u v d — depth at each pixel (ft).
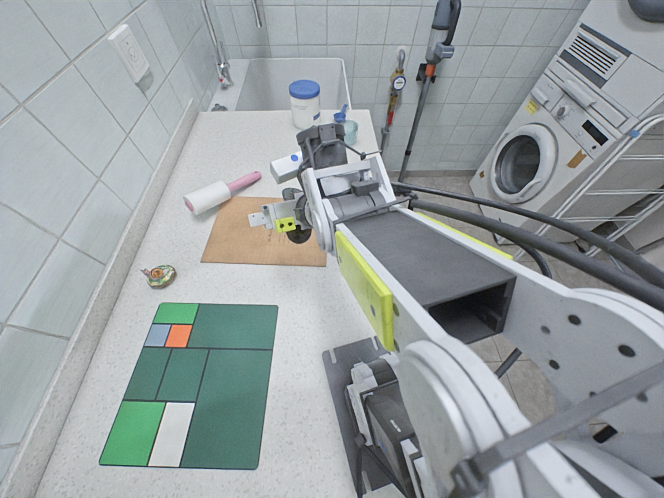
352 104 4.892
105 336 1.544
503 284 0.362
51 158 1.314
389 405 0.674
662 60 2.680
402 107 4.987
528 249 0.738
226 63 3.460
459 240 0.459
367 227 0.597
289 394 1.392
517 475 0.180
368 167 0.836
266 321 1.603
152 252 1.877
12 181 1.139
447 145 5.822
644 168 3.593
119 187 1.768
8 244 1.118
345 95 3.605
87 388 1.390
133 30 1.934
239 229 1.987
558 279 5.047
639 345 0.236
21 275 1.165
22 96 1.185
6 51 1.122
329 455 1.250
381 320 0.382
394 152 5.933
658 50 2.708
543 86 4.151
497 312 0.397
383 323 0.381
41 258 1.254
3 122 1.109
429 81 4.249
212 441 1.268
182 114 2.598
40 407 1.203
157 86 2.219
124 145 1.823
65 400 1.308
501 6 3.686
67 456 1.228
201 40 3.098
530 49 4.186
